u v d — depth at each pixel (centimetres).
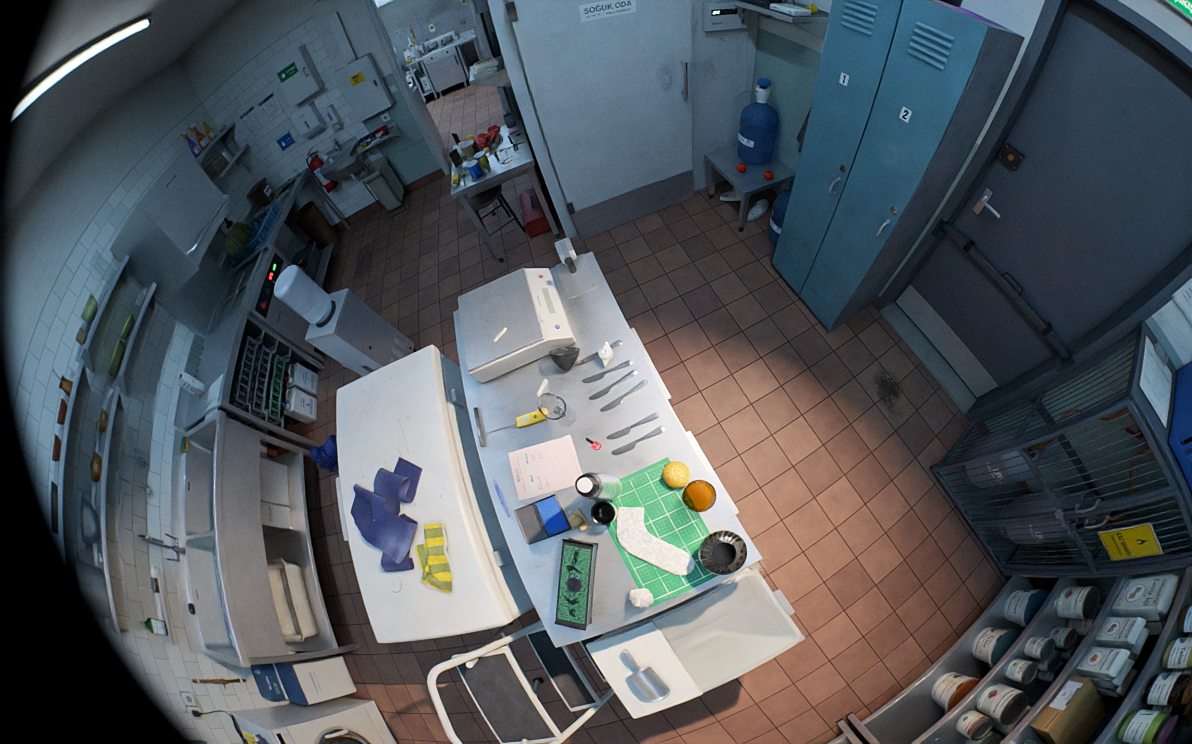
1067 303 100.3
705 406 176.3
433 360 102.4
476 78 158.2
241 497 55.6
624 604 60.9
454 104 444.5
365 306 145.5
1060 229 96.2
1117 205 68.5
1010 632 57.8
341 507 64.3
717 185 287.8
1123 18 34.6
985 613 78.5
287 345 141.4
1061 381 96.5
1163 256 52.8
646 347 198.2
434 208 282.4
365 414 86.2
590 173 211.3
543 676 82.0
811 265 187.8
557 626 55.2
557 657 68.0
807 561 123.6
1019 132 99.5
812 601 110.3
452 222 268.4
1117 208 68.8
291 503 93.9
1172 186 43.8
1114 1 34.2
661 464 85.2
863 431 163.1
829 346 196.1
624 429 91.0
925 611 95.9
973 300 152.8
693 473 83.8
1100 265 81.4
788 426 168.0
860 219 140.0
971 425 151.2
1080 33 56.3
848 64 108.7
